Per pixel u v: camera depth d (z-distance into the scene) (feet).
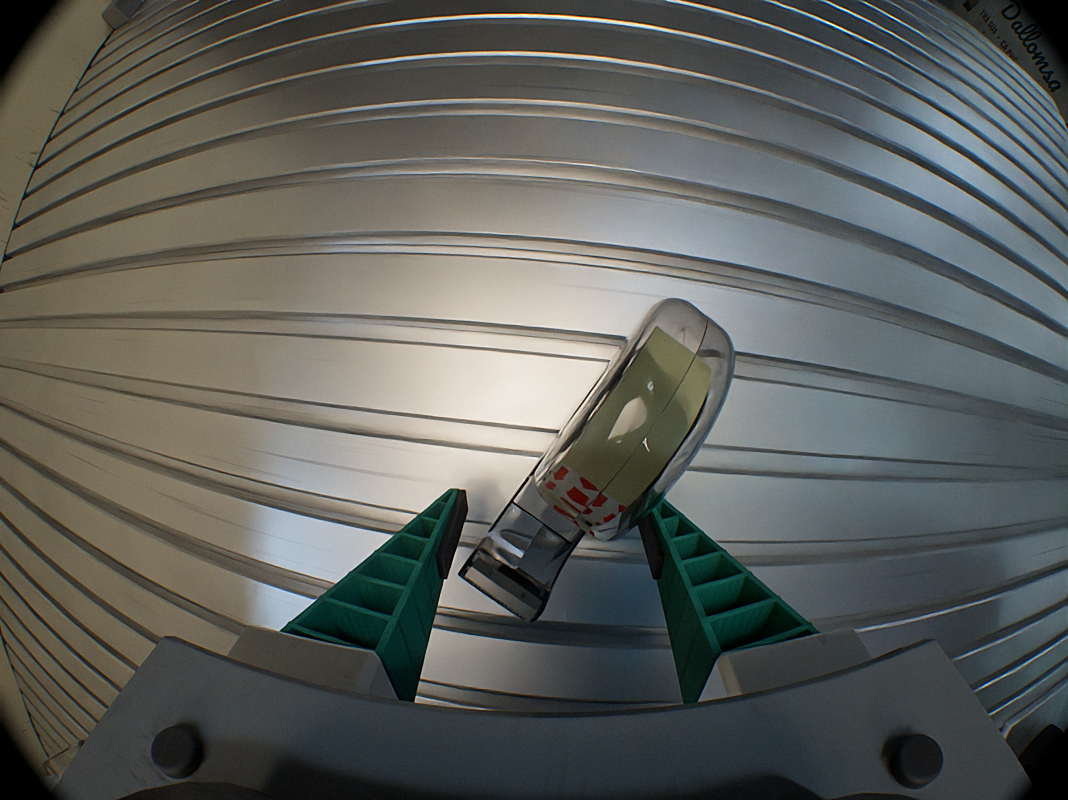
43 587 0.515
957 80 0.542
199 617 0.509
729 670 0.167
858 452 0.496
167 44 0.614
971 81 0.542
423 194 0.537
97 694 0.493
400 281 0.528
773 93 0.538
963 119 0.532
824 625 0.517
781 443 0.501
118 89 0.612
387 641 0.204
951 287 0.507
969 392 0.494
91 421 0.534
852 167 0.526
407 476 0.511
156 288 0.545
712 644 0.196
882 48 0.550
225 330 0.538
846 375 0.522
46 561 0.529
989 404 0.512
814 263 0.516
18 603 0.514
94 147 0.595
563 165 0.537
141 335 0.540
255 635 0.179
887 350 0.504
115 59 0.636
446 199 0.535
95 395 0.537
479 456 0.511
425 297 0.526
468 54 0.558
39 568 0.519
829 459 0.535
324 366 0.524
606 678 0.486
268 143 0.556
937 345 0.502
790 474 0.502
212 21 0.607
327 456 0.516
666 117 0.539
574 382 0.513
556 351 0.556
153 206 0.586
